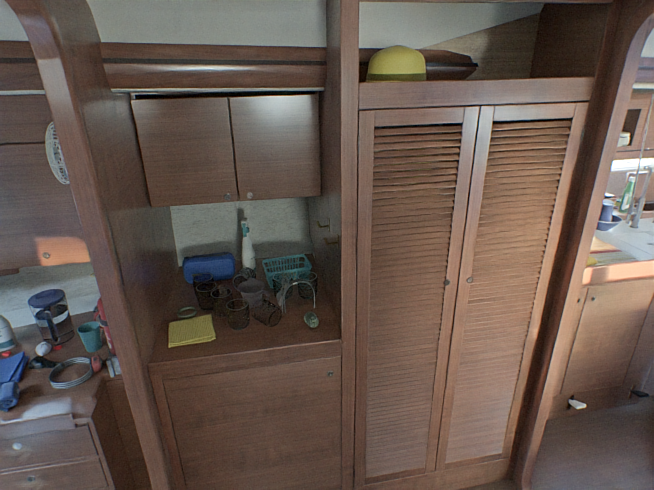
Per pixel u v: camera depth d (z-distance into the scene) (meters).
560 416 2.267
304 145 1.573
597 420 2.248
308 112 1.529
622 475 1.952
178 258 1.997
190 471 1.559
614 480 1.929
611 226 2.282
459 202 1.322
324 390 1.525
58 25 0.885
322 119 1.504
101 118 1.129
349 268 1.343
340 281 1.437
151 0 1.136
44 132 1.336
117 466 1.506
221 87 1.315
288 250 2.188
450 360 1.582
